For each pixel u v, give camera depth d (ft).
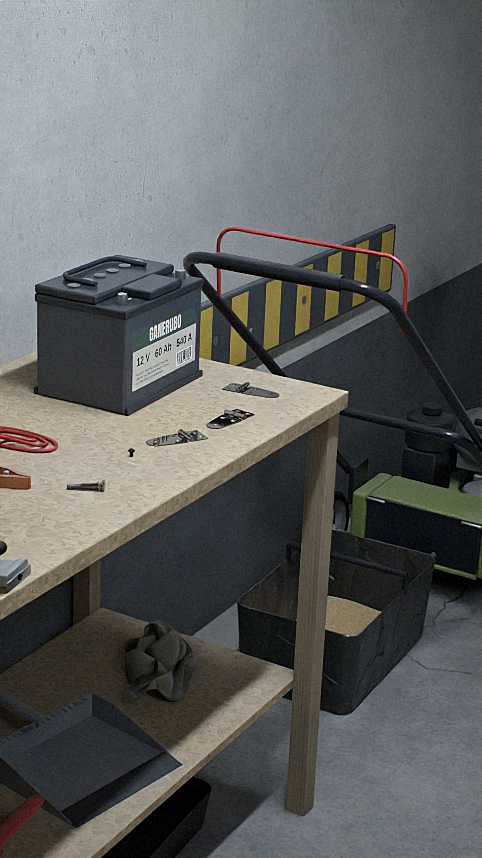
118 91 9.188
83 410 8.105
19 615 9.476
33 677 9.086
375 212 12.752
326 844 9.187
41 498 7.007
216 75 10.114
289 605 11.483
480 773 9.962
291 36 10.874
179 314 8.347
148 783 8.107
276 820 9.393
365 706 10.684
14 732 8.234
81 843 7.605
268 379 8.696
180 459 7.517
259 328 11.269
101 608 9.934
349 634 11.401
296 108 11.169
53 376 8.204
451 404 9.971
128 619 9.809
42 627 9.730
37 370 8.250
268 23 10.555
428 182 13.587
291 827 9.332
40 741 8.413
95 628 9.679
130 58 9.222
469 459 12.726
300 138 11.323
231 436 7.836
